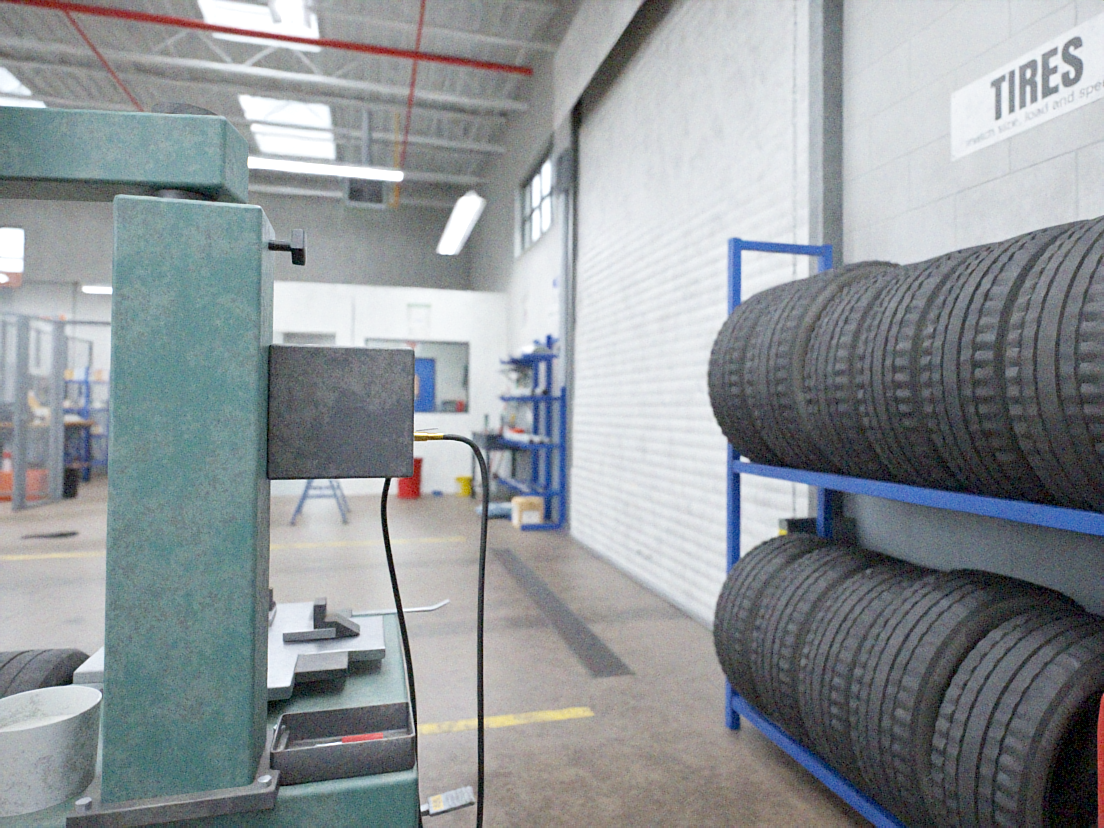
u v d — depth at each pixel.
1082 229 1.323
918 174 2.450
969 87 2.243
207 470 0.937
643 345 4.740
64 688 1.053
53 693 1.049
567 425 6.395
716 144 3.816
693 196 4.056
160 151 0.948
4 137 0.929
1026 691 1.368
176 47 8.292
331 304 9.247
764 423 2.156
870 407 1.692
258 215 0.960
